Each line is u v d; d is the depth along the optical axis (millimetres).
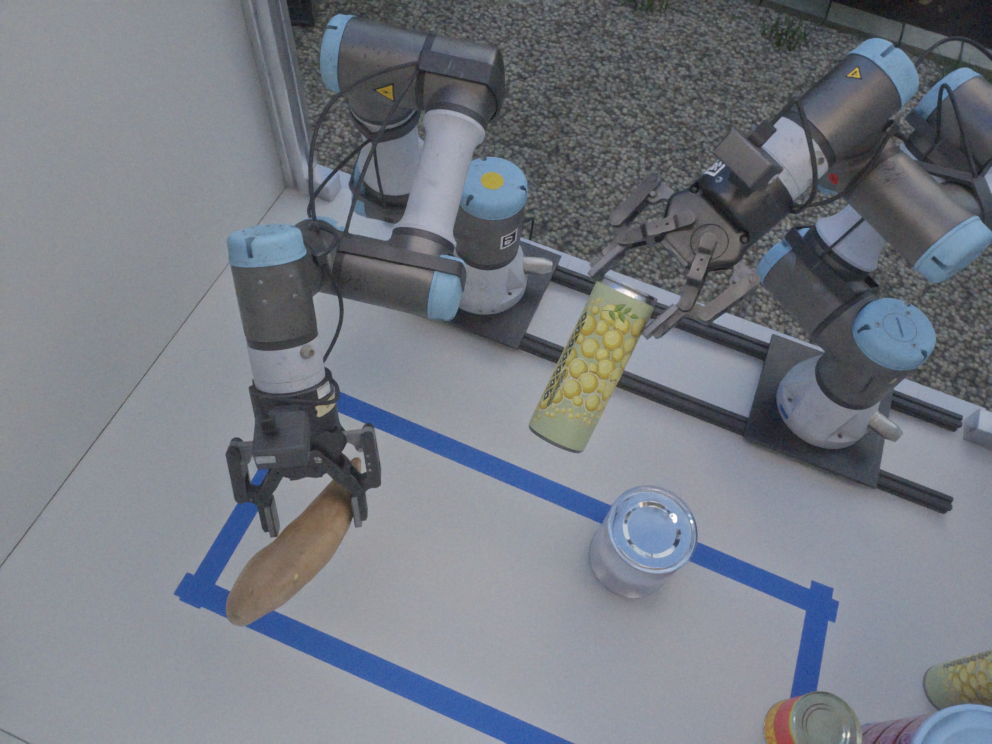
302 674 885
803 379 1019
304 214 1208
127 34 792
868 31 2747
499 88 752
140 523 957
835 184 721
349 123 2399
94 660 879
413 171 927
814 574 981
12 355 811
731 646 931
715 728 886
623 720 883
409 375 1082
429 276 711
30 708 851
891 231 688
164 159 923
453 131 741
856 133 635
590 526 992
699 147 2448
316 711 868
